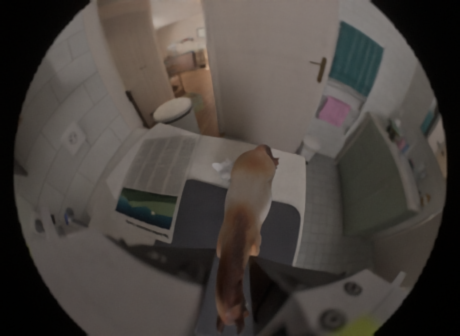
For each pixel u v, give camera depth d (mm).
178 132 360
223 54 762
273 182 253
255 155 136
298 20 319
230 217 104
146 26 779
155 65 1481
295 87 776
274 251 178
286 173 262
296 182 249
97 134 253
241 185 119
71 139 153
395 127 308
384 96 390
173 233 203
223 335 83
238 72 871
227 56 769
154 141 349
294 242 181
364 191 655
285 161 280
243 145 313
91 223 199
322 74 567
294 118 1011
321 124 1070
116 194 254
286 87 814
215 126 1754
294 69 659
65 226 120
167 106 882
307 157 1243
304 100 825
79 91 125
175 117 816
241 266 62
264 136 1362
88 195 243
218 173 256
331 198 1062
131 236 197
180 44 3160
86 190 234
